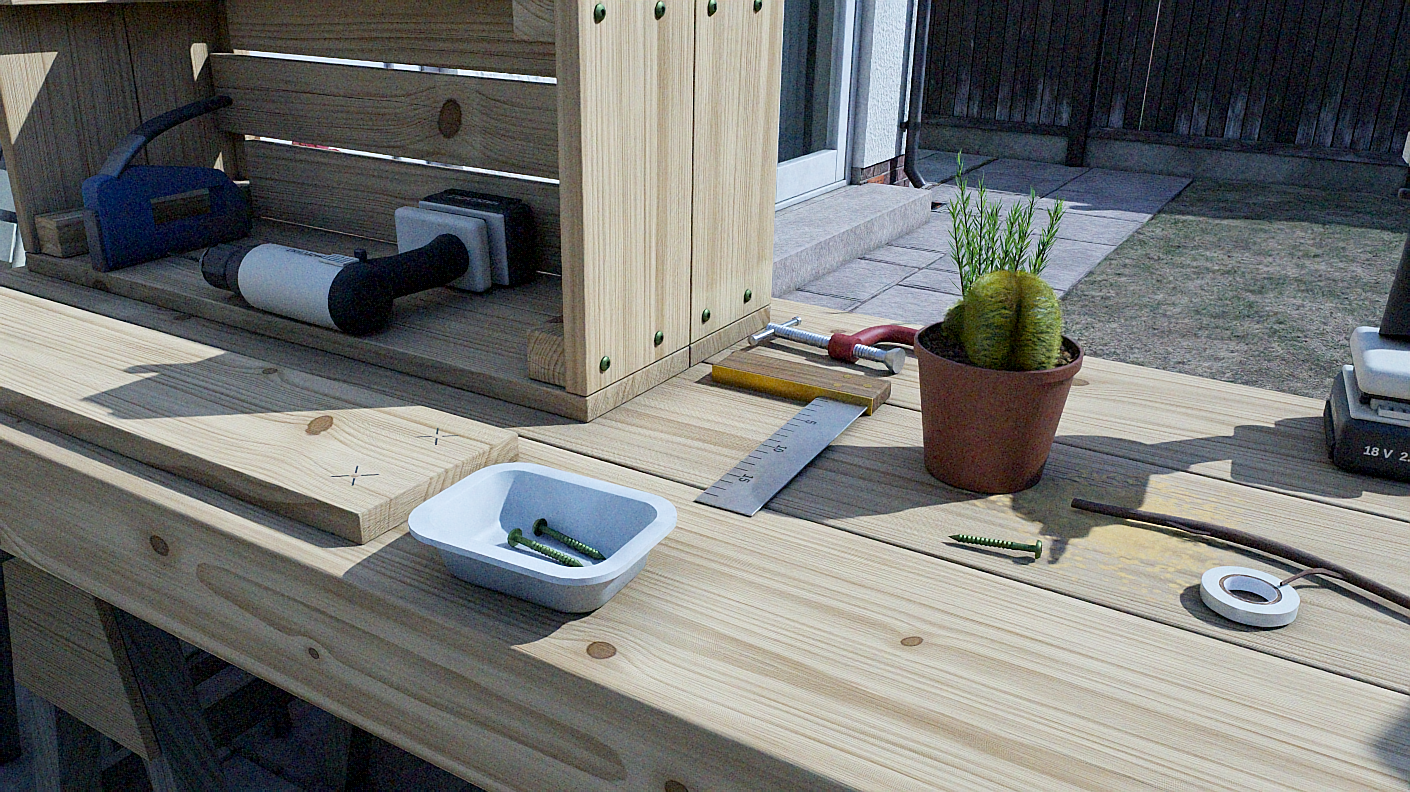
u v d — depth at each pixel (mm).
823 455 756
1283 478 735
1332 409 796
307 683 648
